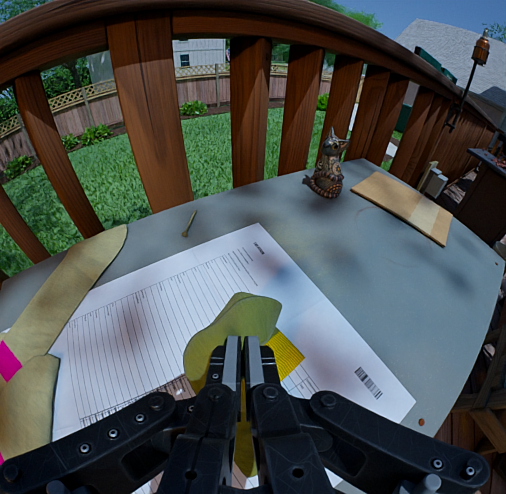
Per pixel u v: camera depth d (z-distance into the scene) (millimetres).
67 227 2123
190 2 160
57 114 3780
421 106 675
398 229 326
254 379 70
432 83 548
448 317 214
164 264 251
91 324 188
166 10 166
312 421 55
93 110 4386
